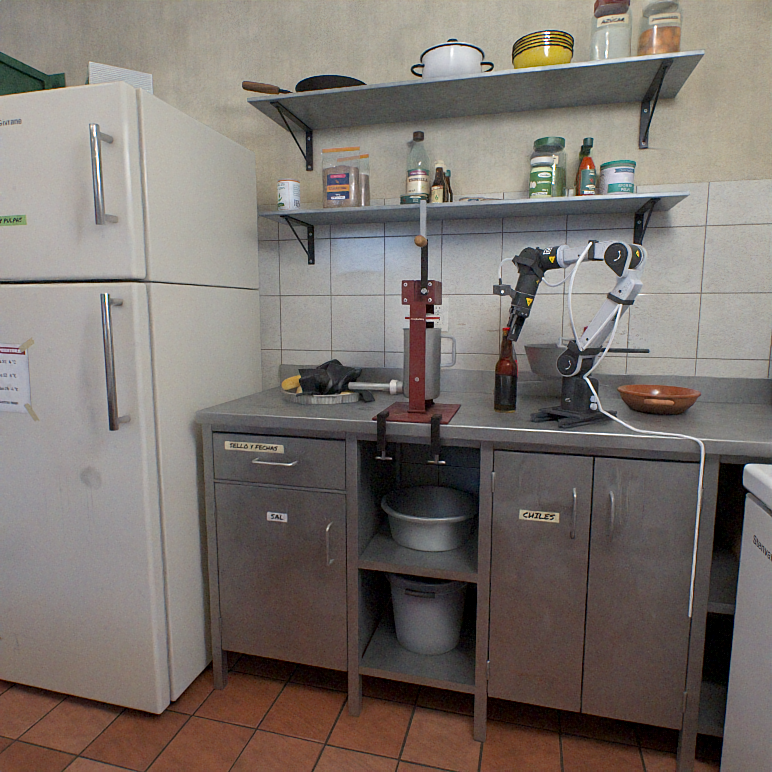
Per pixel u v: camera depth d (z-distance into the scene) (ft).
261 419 4.914
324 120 6.010
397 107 5.622
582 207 5.304
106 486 4.805
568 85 5.063
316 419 4.776
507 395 4.950
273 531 5.121
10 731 4.972
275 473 5.042
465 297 6.133
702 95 5.315
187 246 5.142
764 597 3.371
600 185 5.399
